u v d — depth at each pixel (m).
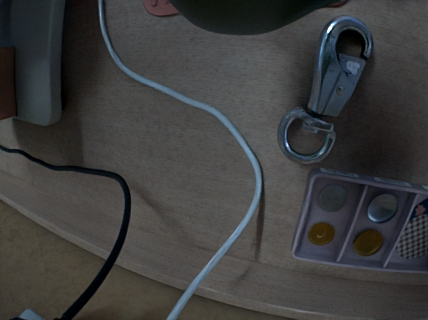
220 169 0.202
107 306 0.171
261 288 0.191
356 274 0.196
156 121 0.206
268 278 0.203
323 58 0.139
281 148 0.166
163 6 0.167
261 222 0.207
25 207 0.255
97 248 0.218
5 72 0.194
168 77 0.189
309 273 0.208
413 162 0.150
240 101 0.179
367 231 0.170
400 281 0.183
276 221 0.203
